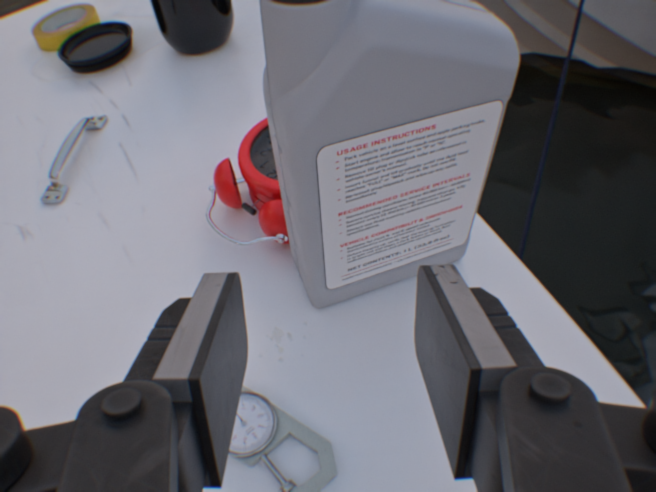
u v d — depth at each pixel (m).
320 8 0.194
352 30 0.204
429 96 0.241
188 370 0.065
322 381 0.340
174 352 0.069
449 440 0.074
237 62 0.601
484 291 0.091
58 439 0.057
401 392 0.332
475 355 0.066
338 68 0.213
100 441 0.051
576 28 0.992
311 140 0.238
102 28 0.658
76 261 0.420
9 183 0.492
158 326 0.084
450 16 0.221
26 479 0.051
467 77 0.240
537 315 0.361
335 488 0.295
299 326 0.368
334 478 0.299
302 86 0.221
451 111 0.257
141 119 0.541
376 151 0.261
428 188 0.303
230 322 0.086
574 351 0.340
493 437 0.058
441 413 0.080
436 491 0.290
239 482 0.300
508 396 0.056
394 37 0.209
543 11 1.582
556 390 0.054
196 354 0.068
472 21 0.227
